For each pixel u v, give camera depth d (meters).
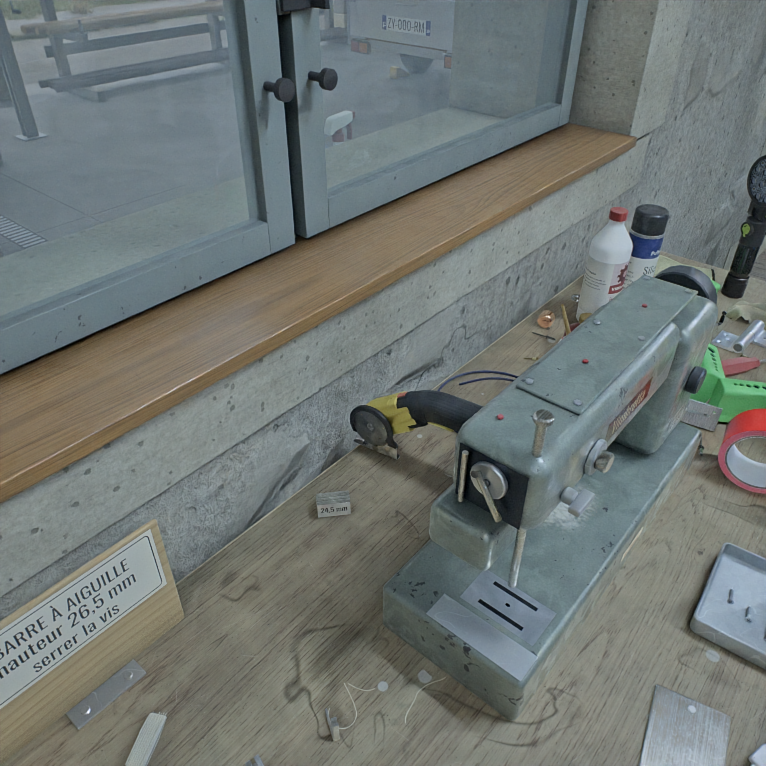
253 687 0.713
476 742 0.668
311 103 0.930
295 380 0.918
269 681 0.719
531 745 0.666
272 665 0.734
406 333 1.095
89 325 0.799
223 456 0.872
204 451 0.833
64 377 0.752
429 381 1.232
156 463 0.779
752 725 0.683
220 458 0.869
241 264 0.947
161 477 0.794
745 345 1.221
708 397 1.086
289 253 1.010
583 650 0.750
